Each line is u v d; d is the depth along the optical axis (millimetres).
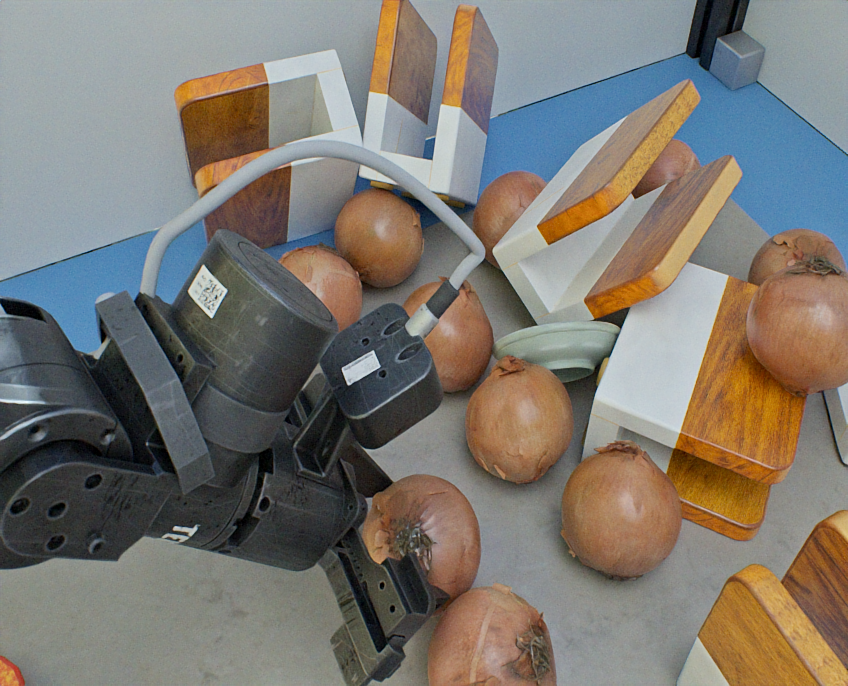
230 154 656
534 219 572
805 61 805
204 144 627
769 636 366
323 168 597
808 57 801
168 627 491
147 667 476
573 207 521
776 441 487
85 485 266
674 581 513
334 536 387
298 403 455
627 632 492
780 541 531
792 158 788
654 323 546
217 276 304
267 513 352
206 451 292
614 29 834
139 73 625
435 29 730
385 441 367
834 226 726
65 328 642
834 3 756
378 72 605
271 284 308
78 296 663
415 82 674
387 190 635
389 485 501
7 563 268
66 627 490
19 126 605
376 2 685
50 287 669
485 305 661
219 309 302
